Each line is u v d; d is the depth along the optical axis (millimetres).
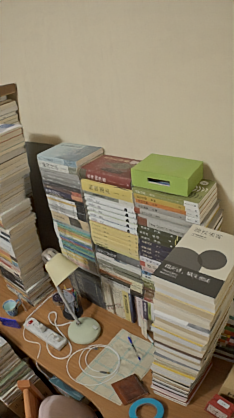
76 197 1054
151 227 894
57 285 1054
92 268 1233
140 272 1050
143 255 985
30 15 960
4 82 1250
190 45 708
